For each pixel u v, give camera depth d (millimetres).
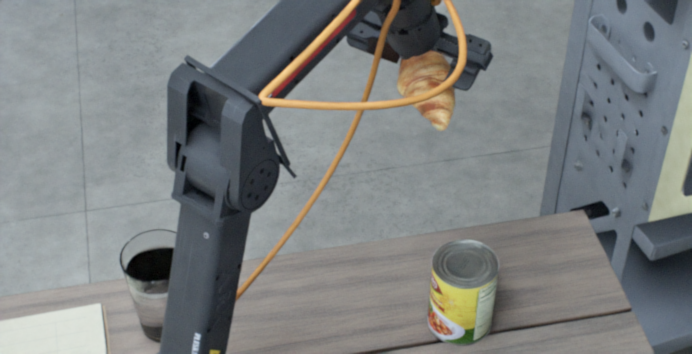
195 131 1007
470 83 1213
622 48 1931
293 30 994
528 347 1333
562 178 2268
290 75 948
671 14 1950
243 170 970
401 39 1179
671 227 2088
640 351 1329
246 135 950
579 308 1376
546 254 1439
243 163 965
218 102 968
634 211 2034
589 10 1994
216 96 959
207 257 1031
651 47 1847
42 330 1334
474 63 1206
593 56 2029
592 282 1406
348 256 1436
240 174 969
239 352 1327
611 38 1956
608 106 2025
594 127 2092
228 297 1075
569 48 2097
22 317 1348
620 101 1982
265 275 1413
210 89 957
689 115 1789
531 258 1434
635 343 1338
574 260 1432
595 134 2096
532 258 1434
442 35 1225
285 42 986
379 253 1440
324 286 1400
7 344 1319
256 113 948
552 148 2268
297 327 1354
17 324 1341
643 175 1973
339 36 1036
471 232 1467
